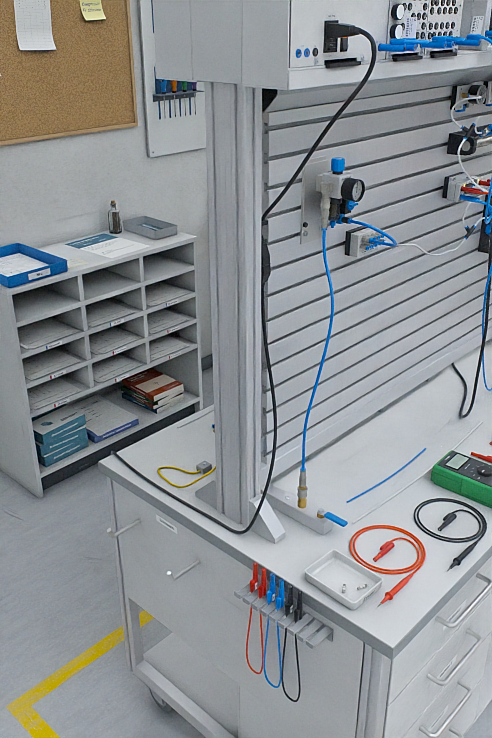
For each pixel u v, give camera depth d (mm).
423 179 1641
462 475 1579
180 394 3376
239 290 1286
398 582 1356
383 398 1809
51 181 2928
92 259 2835
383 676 1277
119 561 1830
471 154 1769
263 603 1371
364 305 1620
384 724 1367
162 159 3306
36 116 2781
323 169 1358
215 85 1159
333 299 1380
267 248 1303
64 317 2895
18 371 2667
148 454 1747
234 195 1210
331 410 1652
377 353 1729
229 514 1523
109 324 2907
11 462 2994
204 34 1120
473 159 1785
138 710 2037
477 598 1428
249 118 1146
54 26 2725
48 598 2425
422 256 1746
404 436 1813
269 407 1473
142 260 2935
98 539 2692
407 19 1158
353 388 1694
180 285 3265
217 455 1485
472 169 1796
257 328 1319
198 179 3502
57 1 2703
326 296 1522
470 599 1511
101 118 2992
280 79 1049
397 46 1147
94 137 3012
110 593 2444
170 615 1727
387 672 1285
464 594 1471
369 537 1471
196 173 3481
